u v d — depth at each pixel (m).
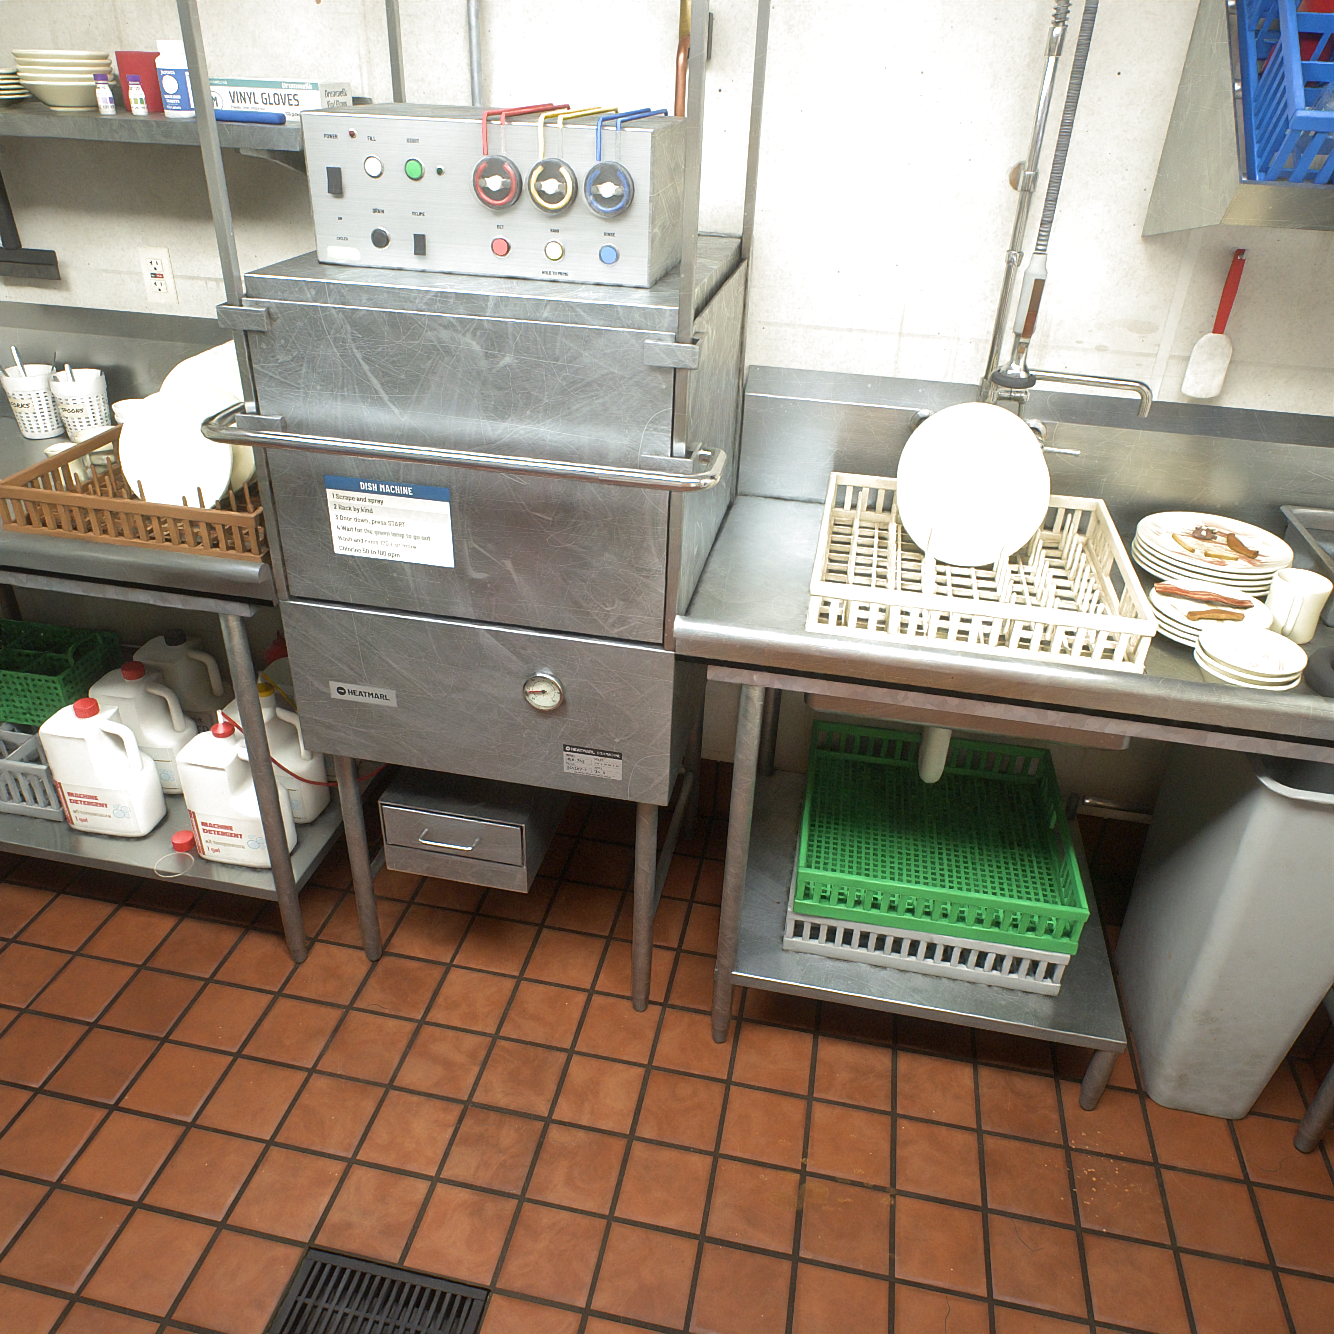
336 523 1.602
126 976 2.108
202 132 1.342
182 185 2.113
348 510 1.586
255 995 2.078
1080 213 1.817
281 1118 1.846
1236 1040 1.795
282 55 1.951
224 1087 1.894
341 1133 1.823
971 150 1.803
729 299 1.701
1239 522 1.929
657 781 1.722
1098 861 2.476
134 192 2.141
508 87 1.901
